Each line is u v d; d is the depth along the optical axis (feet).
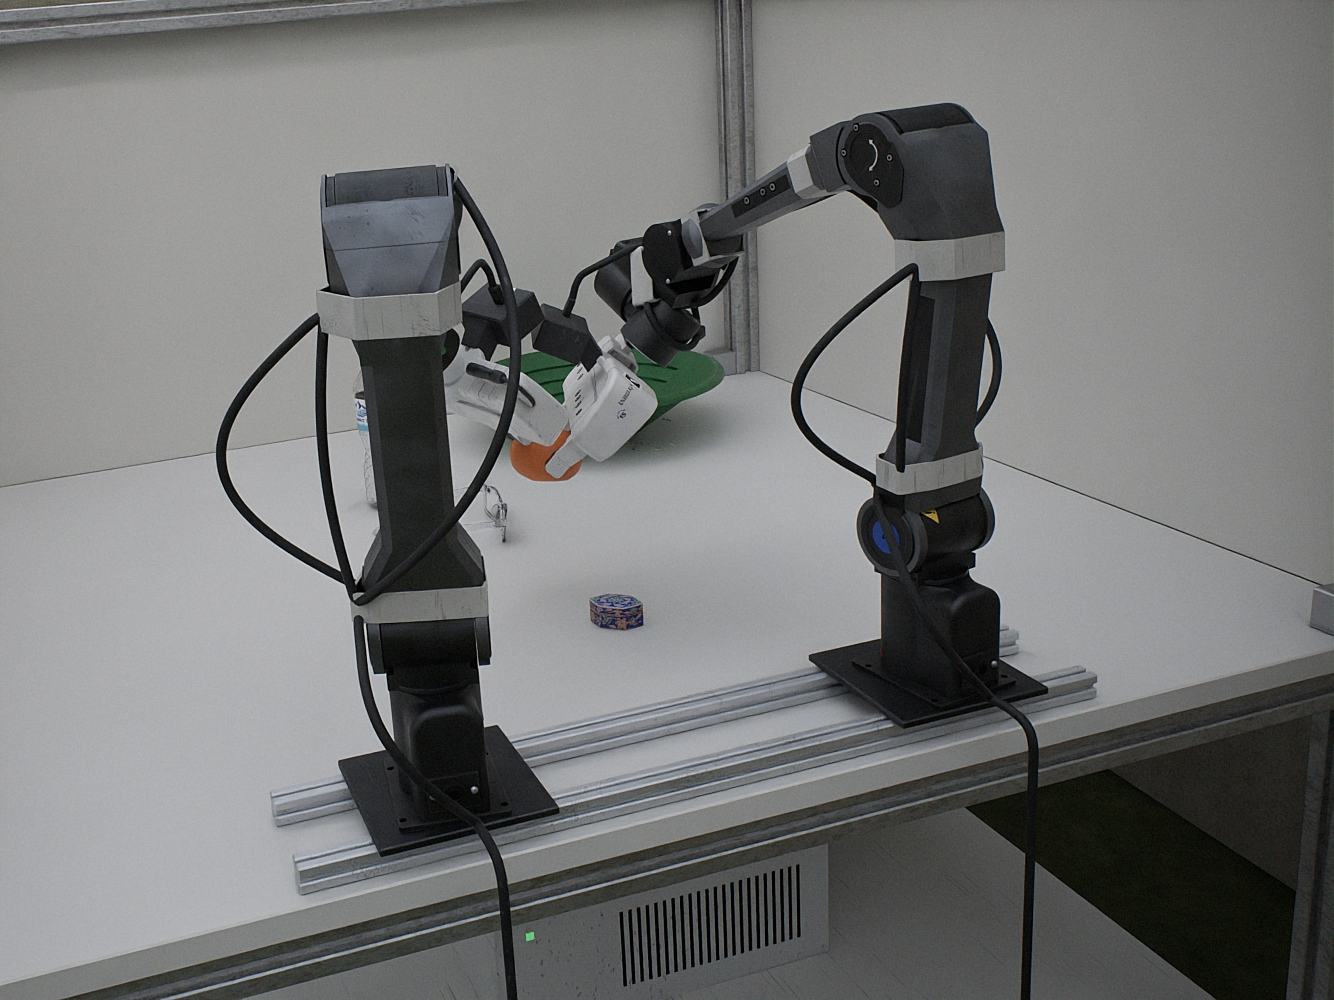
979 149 3.098
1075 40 4.515
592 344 4.112
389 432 2.736
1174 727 3.548
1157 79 4.214
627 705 3.595
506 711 3.622
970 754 3.287
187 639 4.270
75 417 6.120
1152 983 4.624
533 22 6.302
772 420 6.041
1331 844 3.835
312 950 2.965
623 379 3.903
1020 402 5.055
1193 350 4.243
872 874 5.345
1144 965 4.712
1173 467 4.394
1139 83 4.284
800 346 6.504
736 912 4.761
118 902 2.936
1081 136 4.556
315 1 5.901
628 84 6.503
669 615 4.124
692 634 3.981
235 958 2.880
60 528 5.452
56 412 6.091
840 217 6.008
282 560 4.877
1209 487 4.266
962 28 5.043
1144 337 4.427
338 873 2.921
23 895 2.993
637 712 3.424
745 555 4.536
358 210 2.660
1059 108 4.633
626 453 5.757
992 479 5.043
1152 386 4.426
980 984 4.693
